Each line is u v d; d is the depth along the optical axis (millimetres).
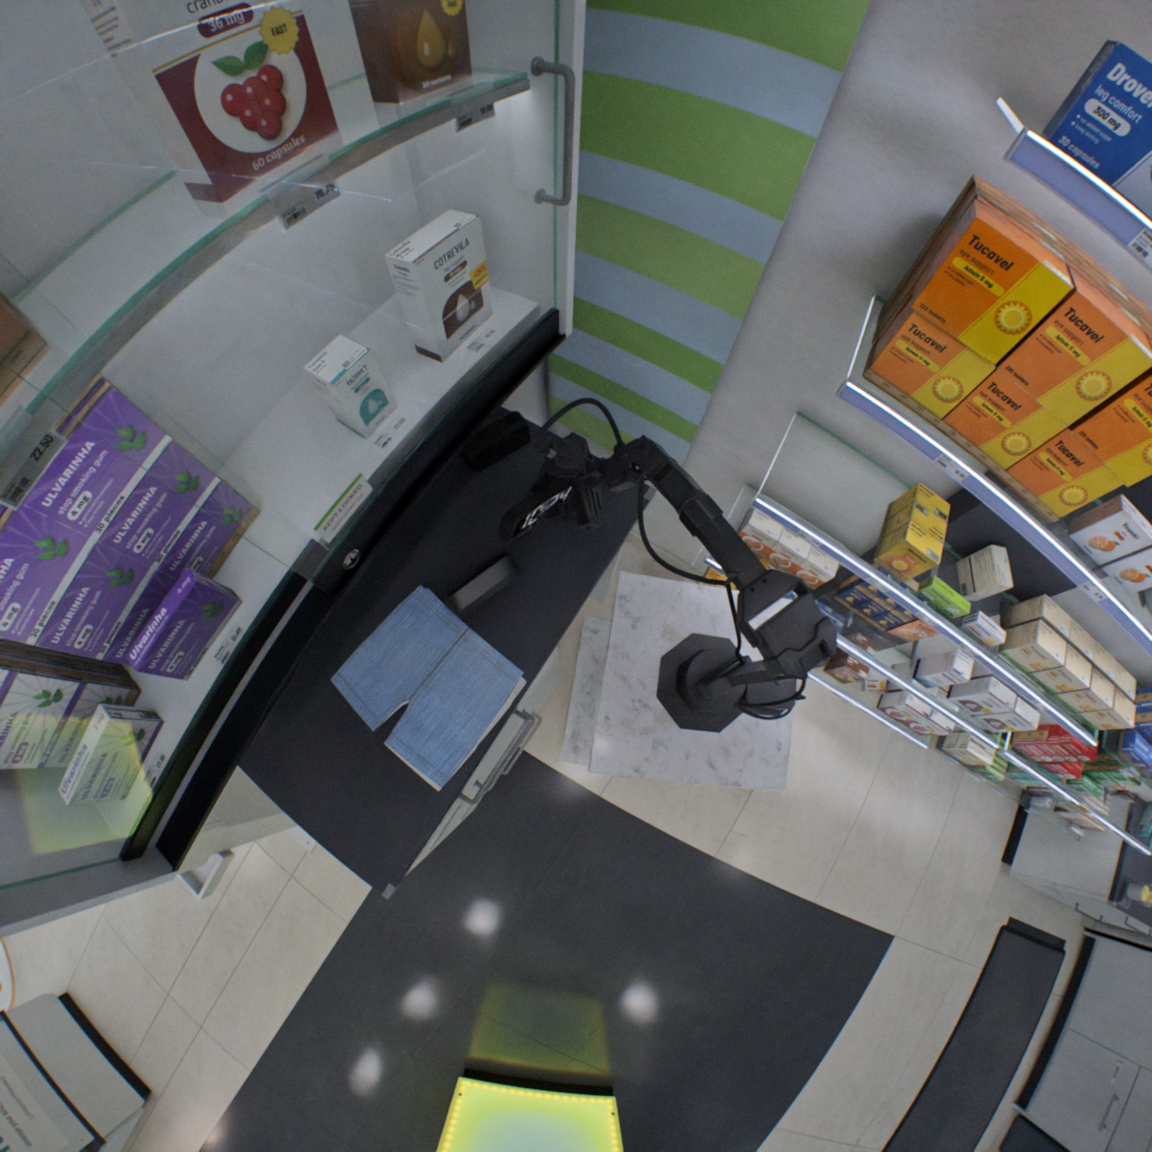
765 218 520
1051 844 1191
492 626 774
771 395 837
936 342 365
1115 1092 608
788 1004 1209
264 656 421
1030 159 174
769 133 408
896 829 1460
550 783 1498
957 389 389
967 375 368
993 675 830
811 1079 1074
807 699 1638
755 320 710
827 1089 1051
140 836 295
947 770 1545
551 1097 993
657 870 1405
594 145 538
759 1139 972
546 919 1324
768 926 1331
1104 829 968
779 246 564
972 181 290
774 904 1362
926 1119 942
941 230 353
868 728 1605
